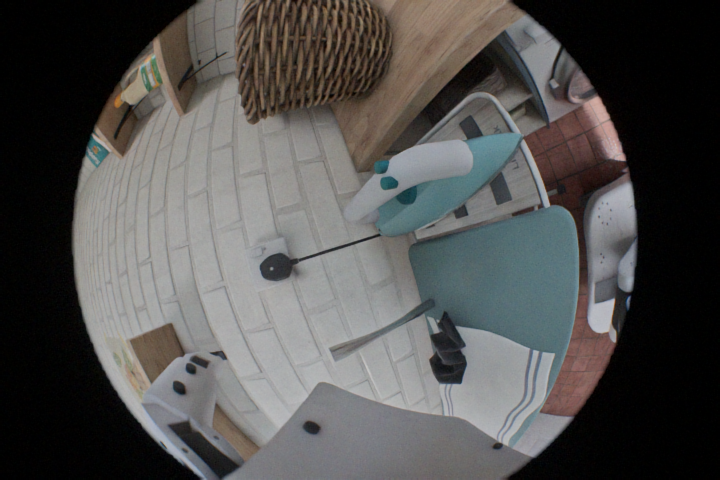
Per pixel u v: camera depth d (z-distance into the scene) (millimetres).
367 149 348
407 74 175
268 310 319
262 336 302
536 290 125
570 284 78
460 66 123
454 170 133
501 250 172
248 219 333
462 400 256
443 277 287
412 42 131
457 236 239
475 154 128
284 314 326
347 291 378
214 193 312
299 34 102
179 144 278
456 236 241
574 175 292
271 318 318
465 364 239
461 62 115
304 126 408
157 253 235
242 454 114
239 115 354
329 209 393
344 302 372
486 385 193
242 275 312
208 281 282
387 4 96
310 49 130
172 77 124
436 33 93
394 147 460
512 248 156
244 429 208
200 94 304
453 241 248
